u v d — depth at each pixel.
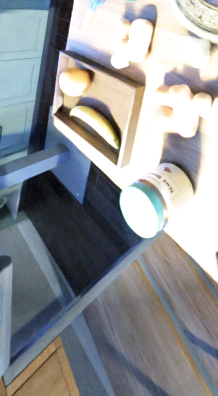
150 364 0.925
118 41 0.560
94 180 1.818
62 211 2.105
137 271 0.953
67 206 2.054
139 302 0.951
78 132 0.676
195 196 0.482
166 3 0.516
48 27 2.122
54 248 2.202
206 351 1.010
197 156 0.477
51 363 0.704
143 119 0.563
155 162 0.543
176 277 1.088
